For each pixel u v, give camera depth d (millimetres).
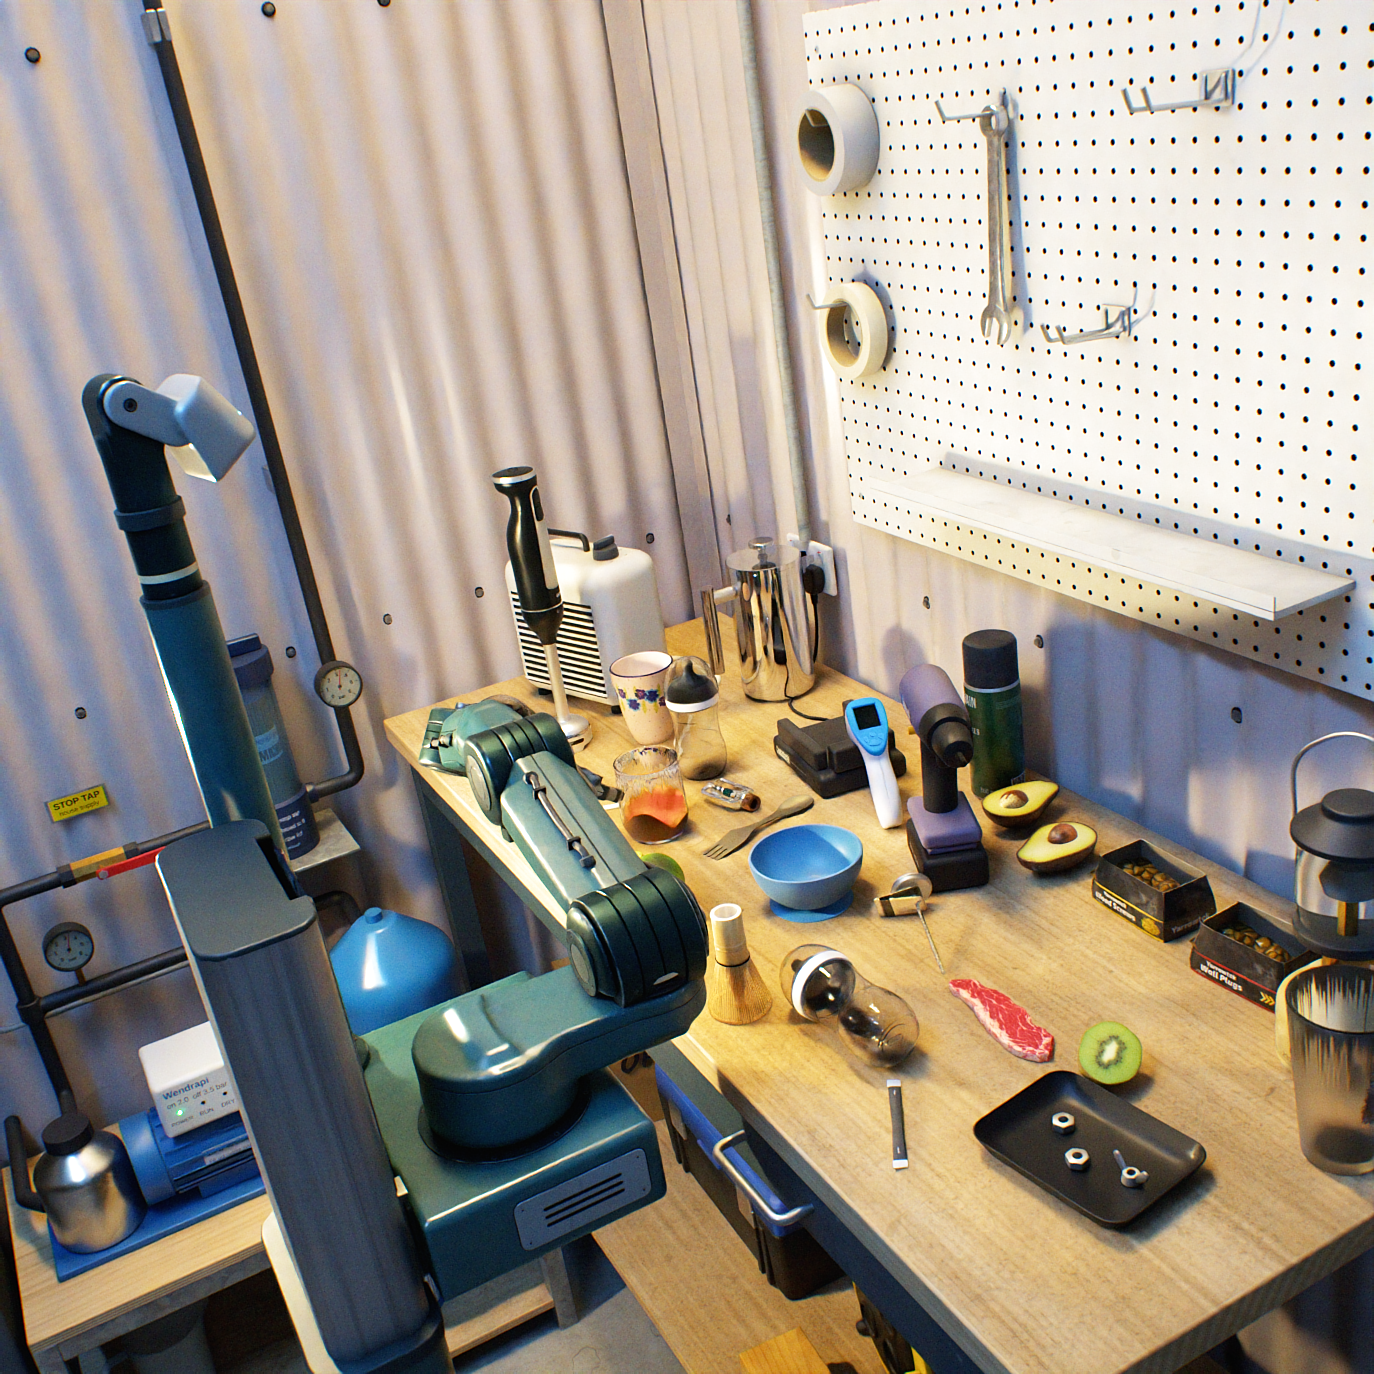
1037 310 1538
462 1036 1200
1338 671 1335
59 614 2046
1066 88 1404
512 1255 1166
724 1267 2137
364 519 2211
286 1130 1039
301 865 2146
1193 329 1359
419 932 2108
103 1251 2009
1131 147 1356
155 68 1889
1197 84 1269
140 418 1064
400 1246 1121
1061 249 1478
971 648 1705
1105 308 1444
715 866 1734
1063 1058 1335
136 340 1987
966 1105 1297
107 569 2057
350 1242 1092
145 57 1884
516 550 1959
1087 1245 1134
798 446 2084
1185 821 1649
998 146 1486
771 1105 1334
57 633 2058
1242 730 1522
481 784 1371
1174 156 1315
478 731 1414
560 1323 2299
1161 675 1595
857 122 1665
